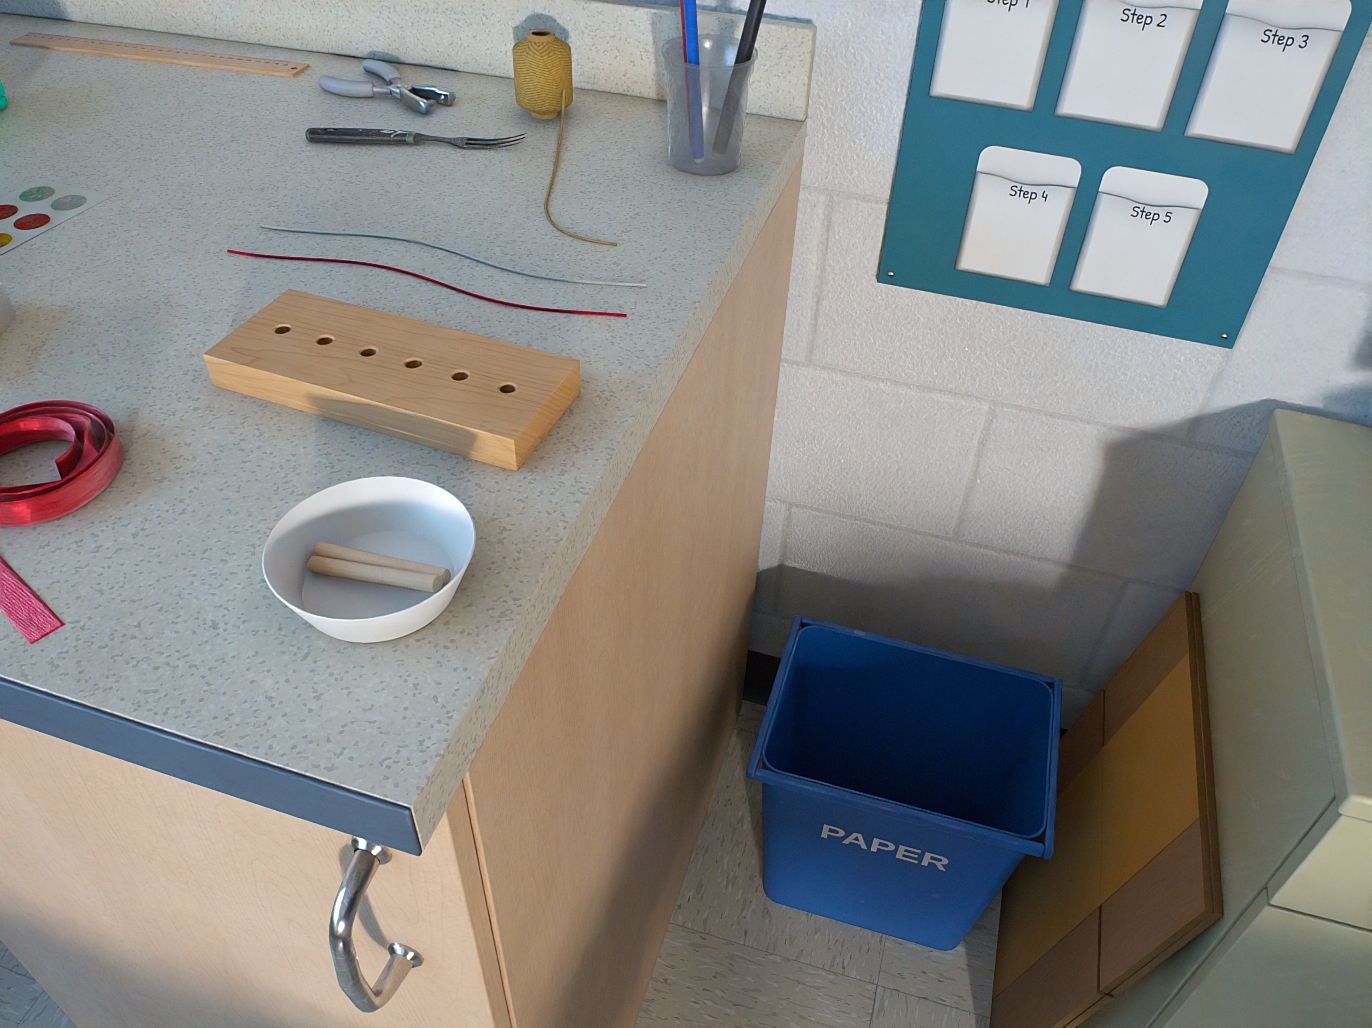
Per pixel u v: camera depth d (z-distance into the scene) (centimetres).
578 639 59.0
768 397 109.3
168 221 75.8
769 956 124.4
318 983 64.6
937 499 120.4
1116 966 95.0
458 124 90.4
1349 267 90.7
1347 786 67.5
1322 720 73.5
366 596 48.6
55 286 68.6
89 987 83.0
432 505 51.0
